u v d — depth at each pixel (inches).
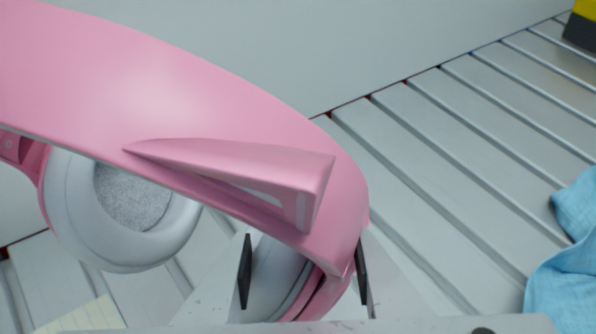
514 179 16.83
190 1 13.50
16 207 14.20
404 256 14.55
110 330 5.16
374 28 18.19
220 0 14.00
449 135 18.45
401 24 18.90
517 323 4.91
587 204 15.45
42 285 13.79
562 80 21.04
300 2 15.61
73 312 13.20
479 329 4.77
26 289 13.70
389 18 18.33
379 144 18.07
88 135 4.68
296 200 4.14
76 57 4.85
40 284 13.81
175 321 6.51
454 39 21.40
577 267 13.79
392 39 19.12
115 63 4.85
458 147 17.97
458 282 13.94
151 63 4.90
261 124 5.19
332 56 17.82
